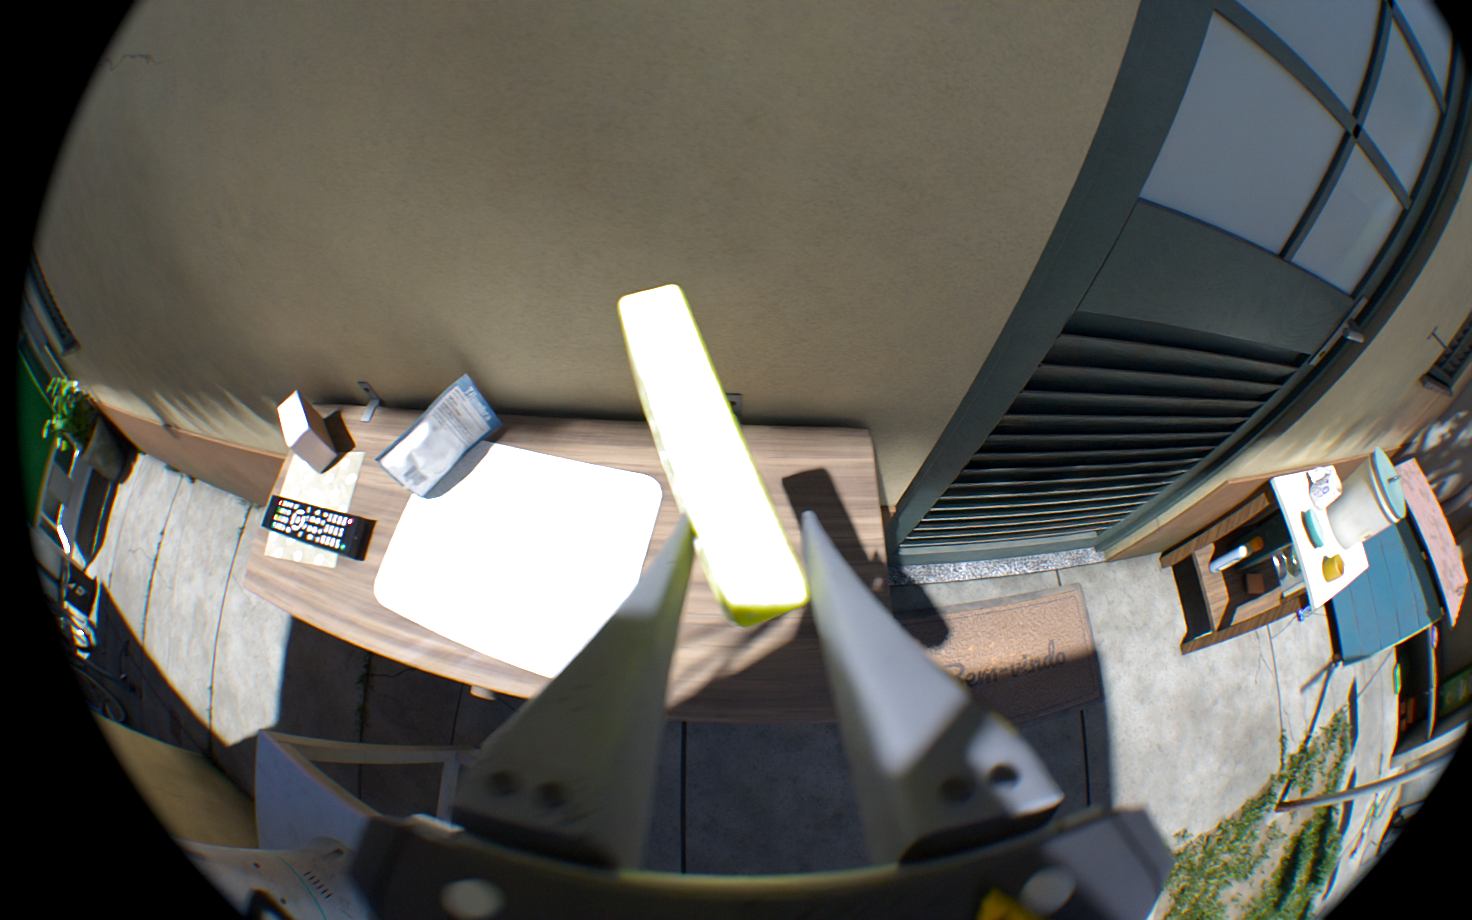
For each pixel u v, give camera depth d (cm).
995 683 98.7
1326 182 25.2
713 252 34.7
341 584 33.4
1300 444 68.4
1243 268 37.6
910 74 23.4
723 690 34.0
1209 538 100.2
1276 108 22.0
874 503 46.3
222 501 97.5
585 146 26.9
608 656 7.3
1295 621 97.2
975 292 37.9
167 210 17.1
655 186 29.9
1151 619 107.9
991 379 55.1
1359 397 52.8
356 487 40.9
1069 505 96.8
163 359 36.7
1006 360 52.2
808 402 50.5
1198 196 32.9
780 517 44.7
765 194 30.8
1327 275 36.5
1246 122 24.7
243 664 63.6
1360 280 35.1
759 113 25.9
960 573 119.3
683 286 37.4
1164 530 100.3
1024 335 48.7
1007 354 51.4
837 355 44.5
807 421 53.4
